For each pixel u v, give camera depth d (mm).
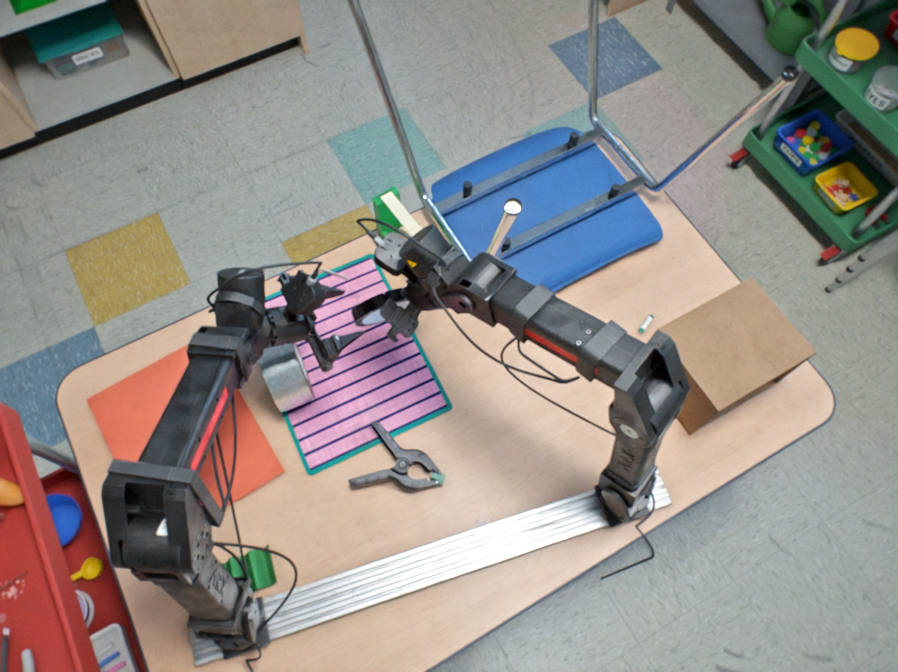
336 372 1222
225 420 1177
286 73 2476
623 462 908
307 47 2496
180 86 2419
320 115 2397
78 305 2081
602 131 1405
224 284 852
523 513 1104
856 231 2013
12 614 988
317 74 2476
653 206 1379
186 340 1249
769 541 1807
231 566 1064
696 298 1292
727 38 2561
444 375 1224
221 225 2204
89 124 2361
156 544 699
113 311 2074
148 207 2231
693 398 1106
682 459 1164
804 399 1210
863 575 1774
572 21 2594
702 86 2463
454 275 881
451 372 1227
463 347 1247
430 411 1193
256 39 2336
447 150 2337
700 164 2319
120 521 685
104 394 1195
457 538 1087
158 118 2385
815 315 2084
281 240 2183
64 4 1988
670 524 1823
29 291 2100
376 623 1054
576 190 1375
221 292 889
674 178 1270
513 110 2412
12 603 994
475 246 1324
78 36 2234
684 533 1813
